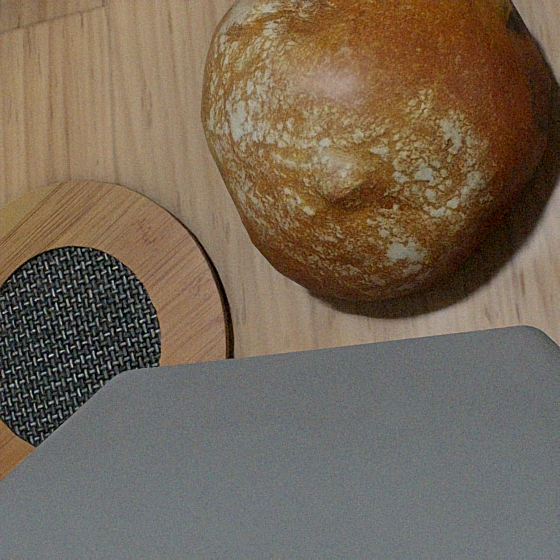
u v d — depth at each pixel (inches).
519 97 12.51
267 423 5.48
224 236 15.02
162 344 14.86
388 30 12.13
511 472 4.76
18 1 16.52
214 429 5.51
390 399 5.52
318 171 12.27
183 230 14.96
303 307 14.57
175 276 14.92
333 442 5.20
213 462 5.21
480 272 13.92
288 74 12.28
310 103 12.19
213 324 14.67
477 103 12.24
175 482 5.10
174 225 15.01
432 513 4.63
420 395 5.51
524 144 12.67
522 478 4.71
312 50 12.25
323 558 4.52
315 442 5.23
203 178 15.21
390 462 4.97
